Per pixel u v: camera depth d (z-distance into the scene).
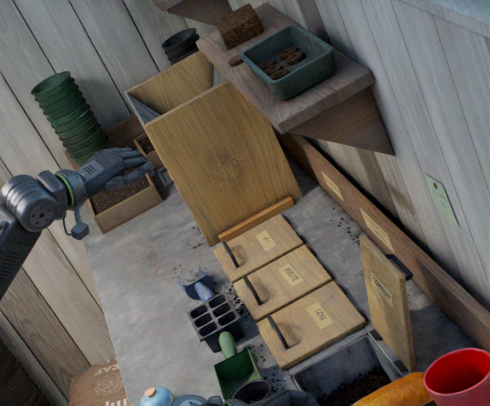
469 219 1.454
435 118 1.357
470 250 1.539
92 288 3.353
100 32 2.981
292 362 1.829
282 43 1.766
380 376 1.817
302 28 1.715
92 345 3.454
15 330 3.352
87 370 3.314
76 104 2.883
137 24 2.999
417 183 1.638
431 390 1.456
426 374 1.491
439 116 1.335
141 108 2.383
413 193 1.701
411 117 1.469
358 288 1.951
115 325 2.267
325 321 1.882
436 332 1.730
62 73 2.921
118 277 2.463
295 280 2.053
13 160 3.085
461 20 1.085
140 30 3.009
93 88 3.049
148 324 2.204
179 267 2.364
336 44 1.684
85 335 3.429
